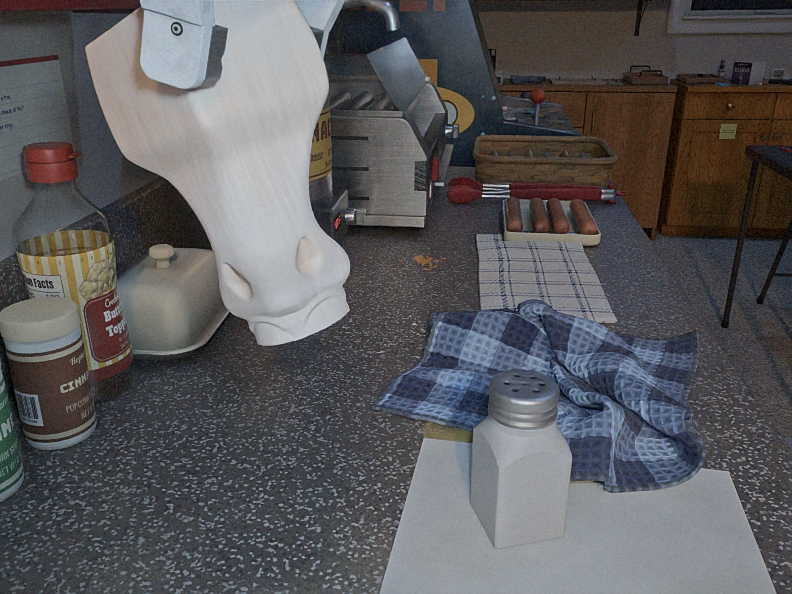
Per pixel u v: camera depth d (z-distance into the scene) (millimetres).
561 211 1031
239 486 492
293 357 669
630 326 735
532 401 405
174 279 681
